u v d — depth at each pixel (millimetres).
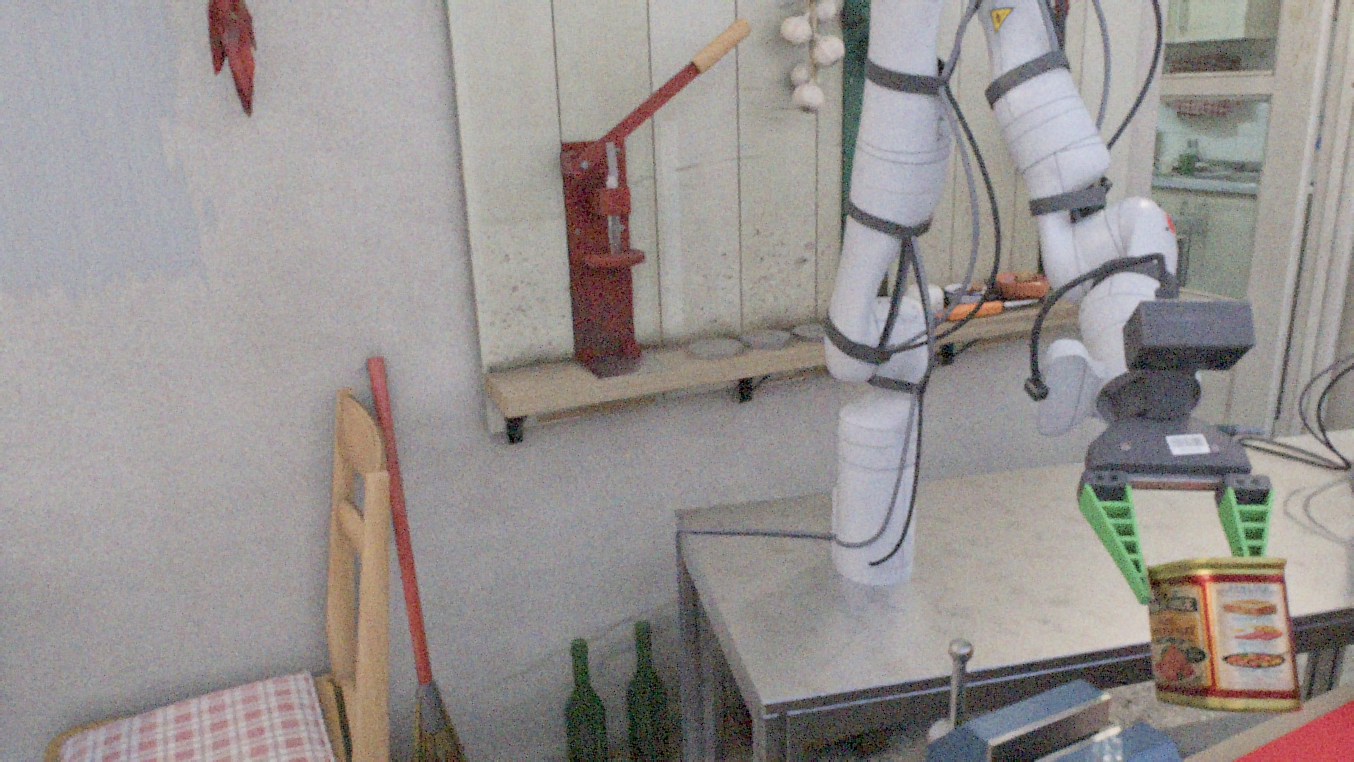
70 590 1282
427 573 1497
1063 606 1023
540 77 1355
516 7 1317
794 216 1589
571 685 1664
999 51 803
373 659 1053
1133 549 595
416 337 1396
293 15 1223
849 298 982
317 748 1214
